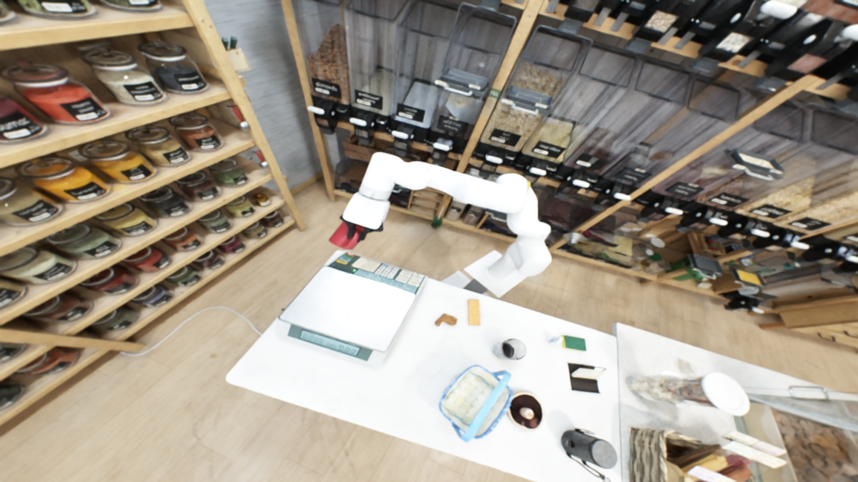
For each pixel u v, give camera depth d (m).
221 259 1.535
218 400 1.312
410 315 0.957
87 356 1.202
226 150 1.142
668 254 2.347
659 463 0.720
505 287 1.245
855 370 2.131
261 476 1.179
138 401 1.257
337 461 1.254
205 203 1.244
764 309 2.173
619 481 0.767
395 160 0.642
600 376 0.945
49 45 0.792
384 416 0.761
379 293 0.855
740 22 0.721
